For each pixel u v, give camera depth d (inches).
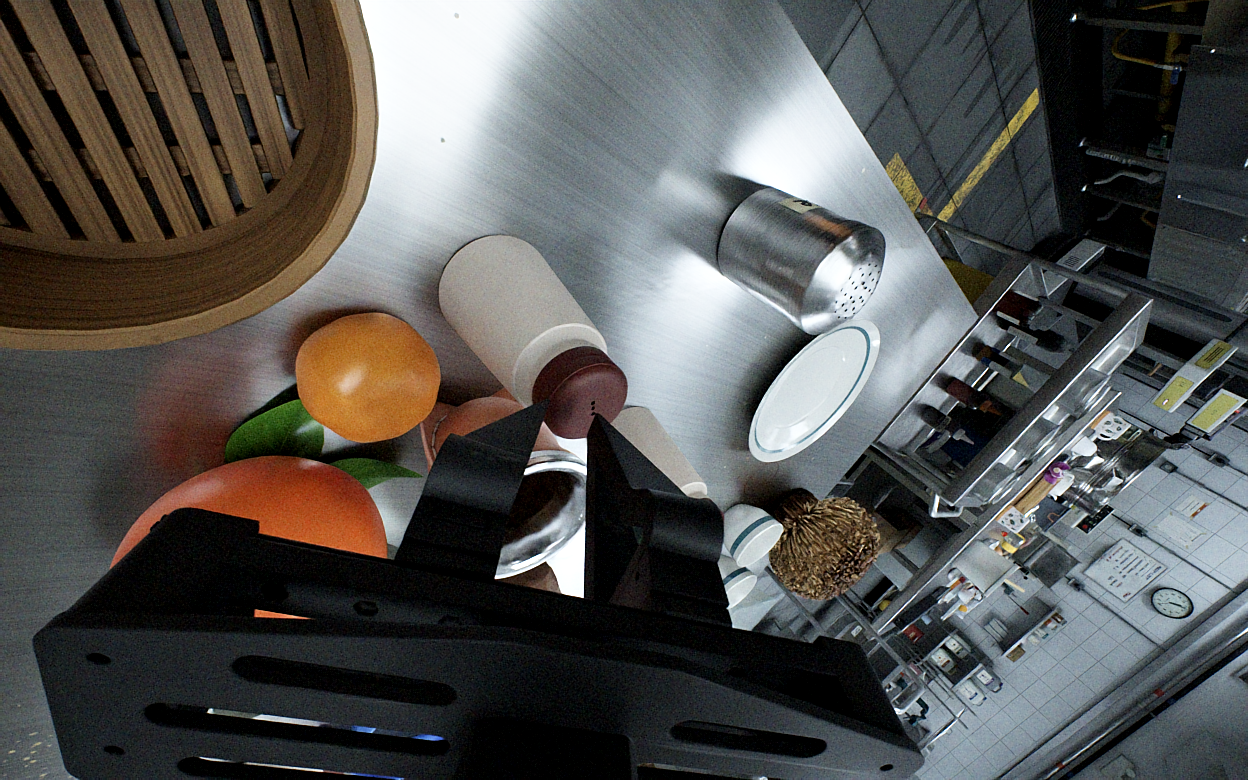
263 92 6.62
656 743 3.53
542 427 10.55
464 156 8.80
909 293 20.98
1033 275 63.76
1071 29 70.04
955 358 66.60
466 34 7.80
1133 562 218.88
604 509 6.41
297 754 3.30
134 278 6.49
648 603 4.28
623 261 12.01
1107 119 92.29
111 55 5.76
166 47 5.95
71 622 2.62
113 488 8.91
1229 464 204.52
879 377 24.52
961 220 85.17
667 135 10.67
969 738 247.41
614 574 5.92
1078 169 98.67
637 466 6.02
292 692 2.98
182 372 8.43
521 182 9.60
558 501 11.03
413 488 12.66
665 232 12.18
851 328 18.97
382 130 7.94
